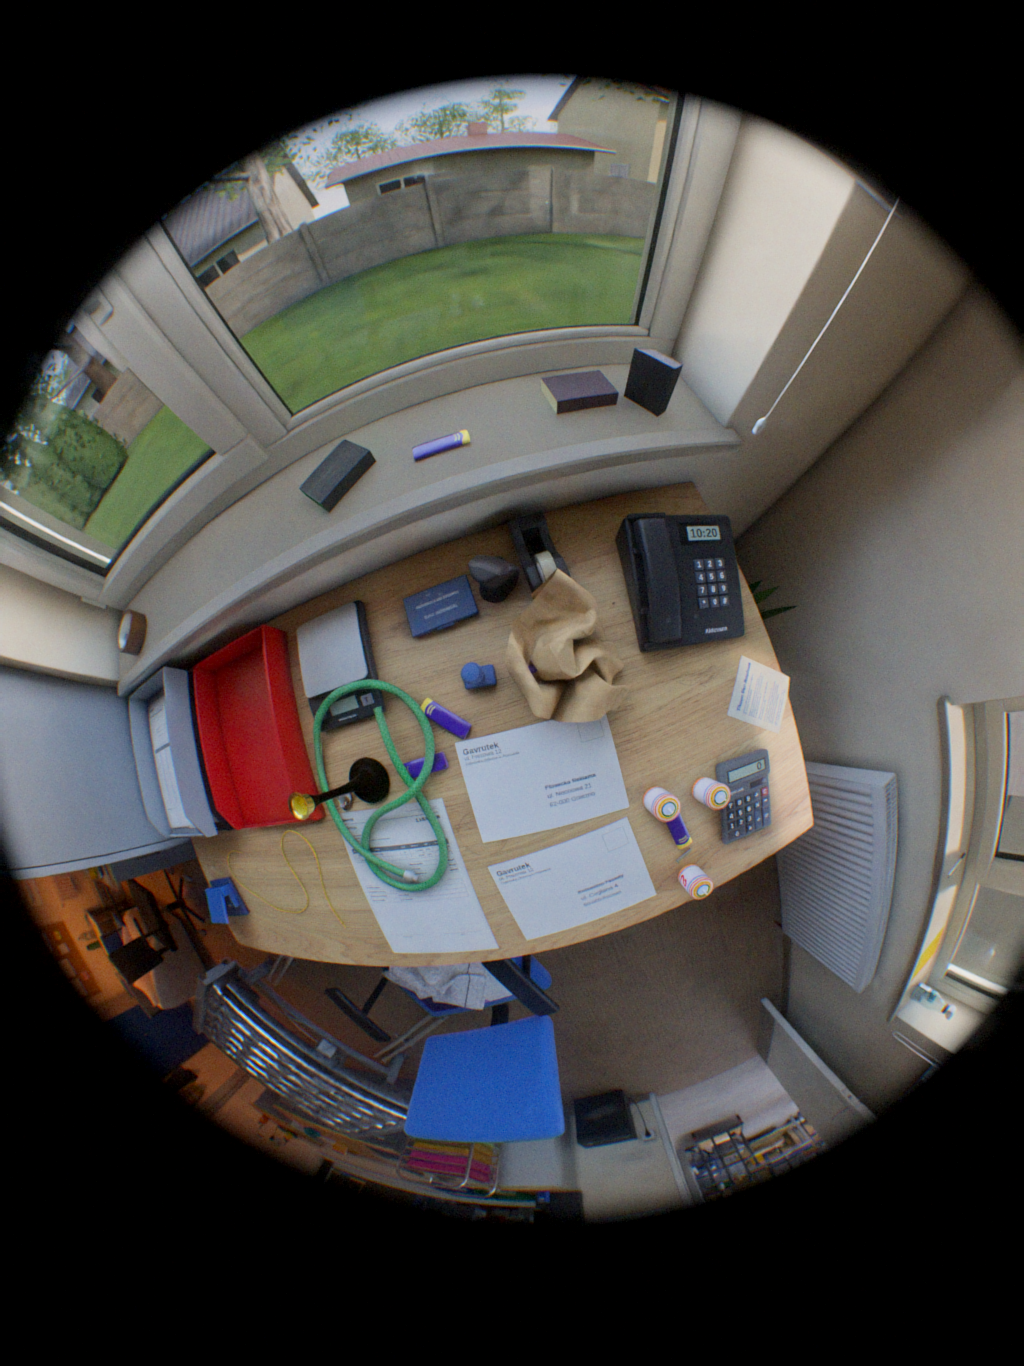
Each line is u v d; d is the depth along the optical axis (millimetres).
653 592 424
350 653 455
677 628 436
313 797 299
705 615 468
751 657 487
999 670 181
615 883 424
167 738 383
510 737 466
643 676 483
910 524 345
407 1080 715
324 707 435
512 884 425
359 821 440
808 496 605
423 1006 574
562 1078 795
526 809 448
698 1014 899
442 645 491
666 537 419
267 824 417
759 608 976
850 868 547
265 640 429
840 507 520
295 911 398
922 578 354
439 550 519
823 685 751
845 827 595
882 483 376
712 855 430
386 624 498
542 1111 185
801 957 806
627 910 416
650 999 947
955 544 247
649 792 438
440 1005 577
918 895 303
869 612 531
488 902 420
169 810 353
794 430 410
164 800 356
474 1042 431
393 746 442
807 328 181
